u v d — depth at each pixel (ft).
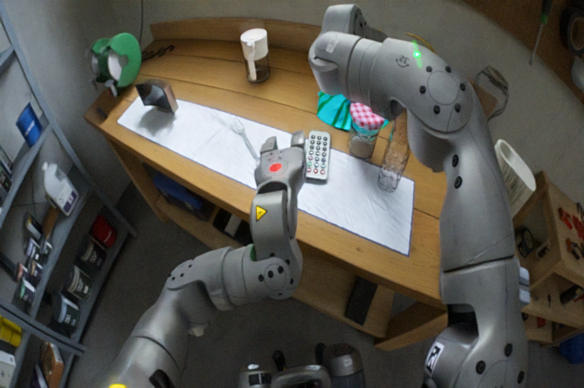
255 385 1.363
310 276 3.421
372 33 0.917
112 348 3.235
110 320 3.544
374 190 1.554
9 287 1.685
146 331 0.539
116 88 2.523
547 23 0.819
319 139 1.789
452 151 0.477
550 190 1.566
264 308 3.808
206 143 1.898
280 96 2.173
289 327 3.620
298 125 1.938
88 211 4.239
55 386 1.998
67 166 3.436
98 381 0.310
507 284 0.289
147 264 4.263
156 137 2.012
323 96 2.086
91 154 4.095
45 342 2.302
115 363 0.394
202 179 1.698
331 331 3.537
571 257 1.038
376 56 0.608
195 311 0.816
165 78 2.641
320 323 3.623
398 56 0.568
